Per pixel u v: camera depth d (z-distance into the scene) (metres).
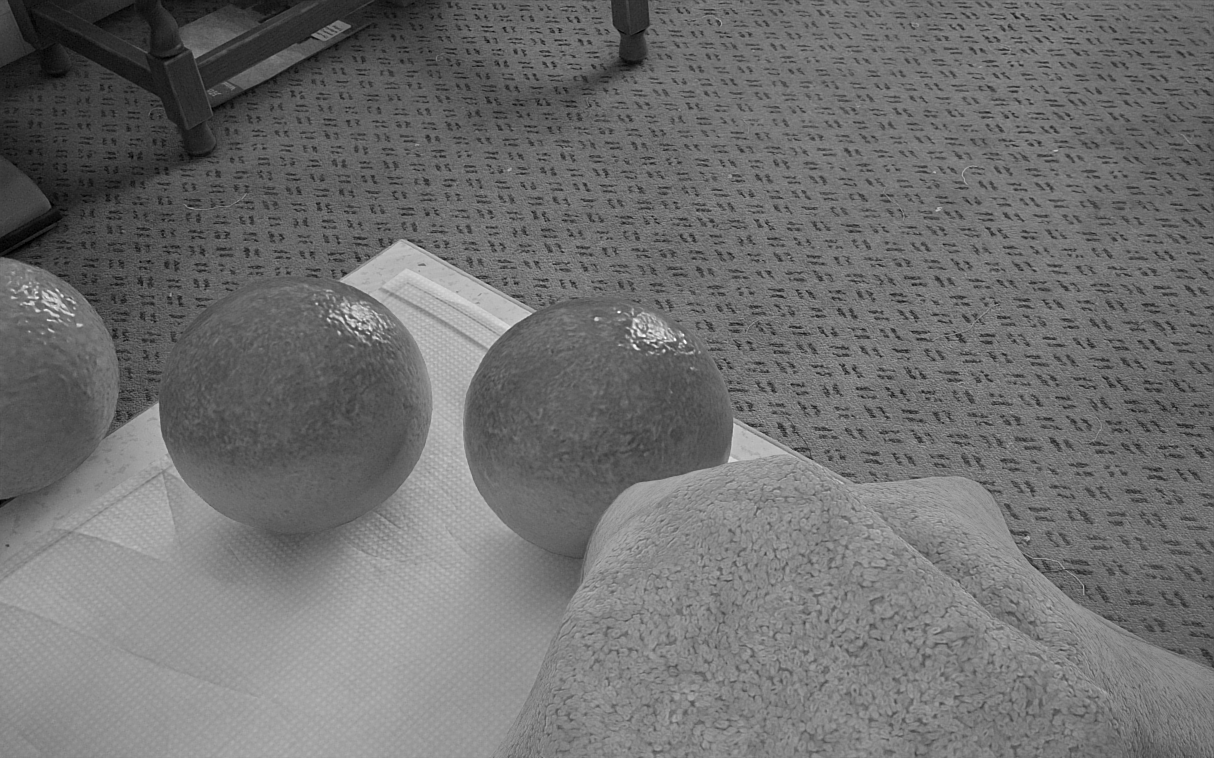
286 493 0.412
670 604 0.237
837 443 1.458
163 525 0.460
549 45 2.038
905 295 1.618
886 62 1.967
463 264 1.692
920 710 0.220
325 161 1.856
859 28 2.034
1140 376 1.508
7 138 1.923
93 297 1.677
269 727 0.405
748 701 0.224
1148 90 1.889
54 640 0.430
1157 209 1.708
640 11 1.934
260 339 0.408
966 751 0.216
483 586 0.437
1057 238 1.678
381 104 1.947
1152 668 0.267
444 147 1.868
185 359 0.414
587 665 0.232
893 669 0.223
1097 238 1.675
